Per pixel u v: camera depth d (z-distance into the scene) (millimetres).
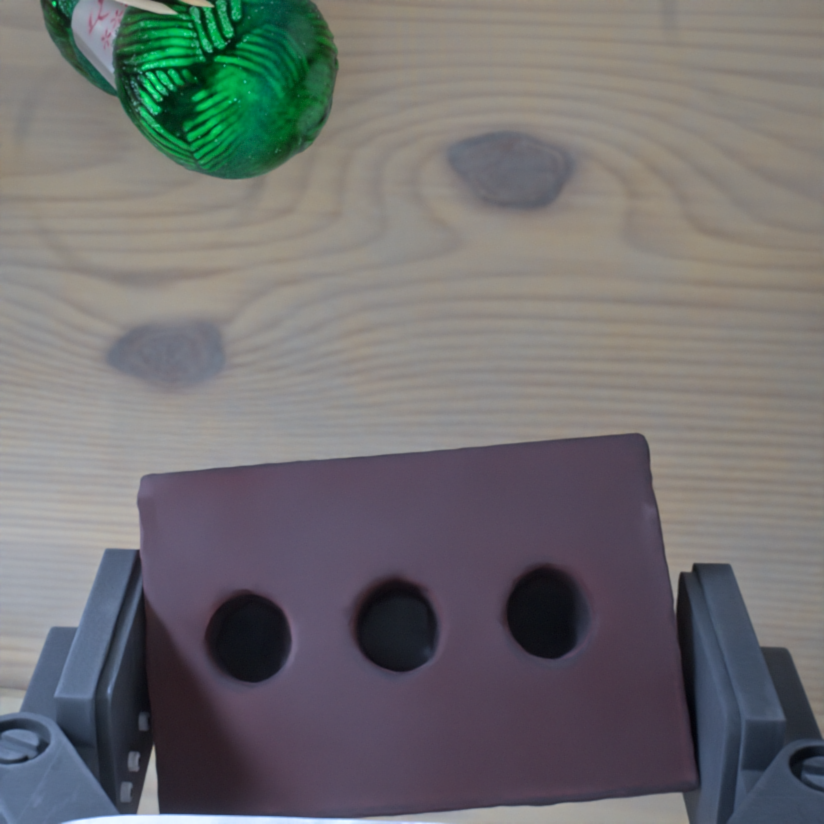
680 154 466
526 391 472
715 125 465
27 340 498
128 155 494
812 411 458
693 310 464
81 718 206
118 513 492
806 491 458
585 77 471
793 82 461
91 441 494
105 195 495
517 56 475
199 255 489
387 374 479
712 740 208
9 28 501
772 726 198
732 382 462
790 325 460
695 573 231
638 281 467
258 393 485
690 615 225
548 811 468
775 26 463
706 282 464
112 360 493
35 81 500
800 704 213
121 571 233
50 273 497
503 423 473
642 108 468
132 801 225
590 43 471
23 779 193
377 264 480
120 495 492
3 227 500
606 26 471
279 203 486
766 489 460
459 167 477
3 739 203
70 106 497
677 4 467
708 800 210
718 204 464
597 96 471
